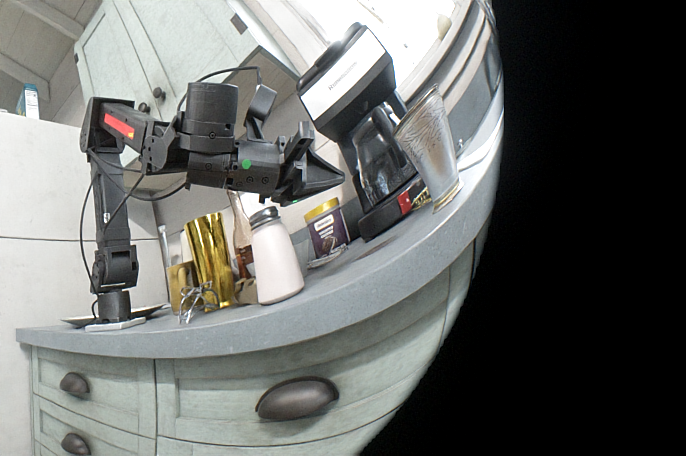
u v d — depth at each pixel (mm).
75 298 792
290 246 208
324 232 356
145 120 398
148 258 959
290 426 75
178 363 257
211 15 660
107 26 1206
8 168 993
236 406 154
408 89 250
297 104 624
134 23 1006
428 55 211
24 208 926
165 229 892
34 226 899
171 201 1060
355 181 329
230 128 266
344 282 111
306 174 215
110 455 255
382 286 70
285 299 181
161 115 803
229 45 597
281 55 605
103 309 439
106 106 549
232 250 733
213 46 656
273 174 229
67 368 475
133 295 851
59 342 468
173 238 995
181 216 989
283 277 191
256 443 92
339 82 307
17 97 2914
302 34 605
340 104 303
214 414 171
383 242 132
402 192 156
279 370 135
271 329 153
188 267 435
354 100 279
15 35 2468
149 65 893
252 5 814
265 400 121
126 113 473
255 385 152
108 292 462
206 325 223
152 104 850
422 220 72
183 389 233
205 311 343
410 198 138
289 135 638
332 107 319
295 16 629
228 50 599
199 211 914
